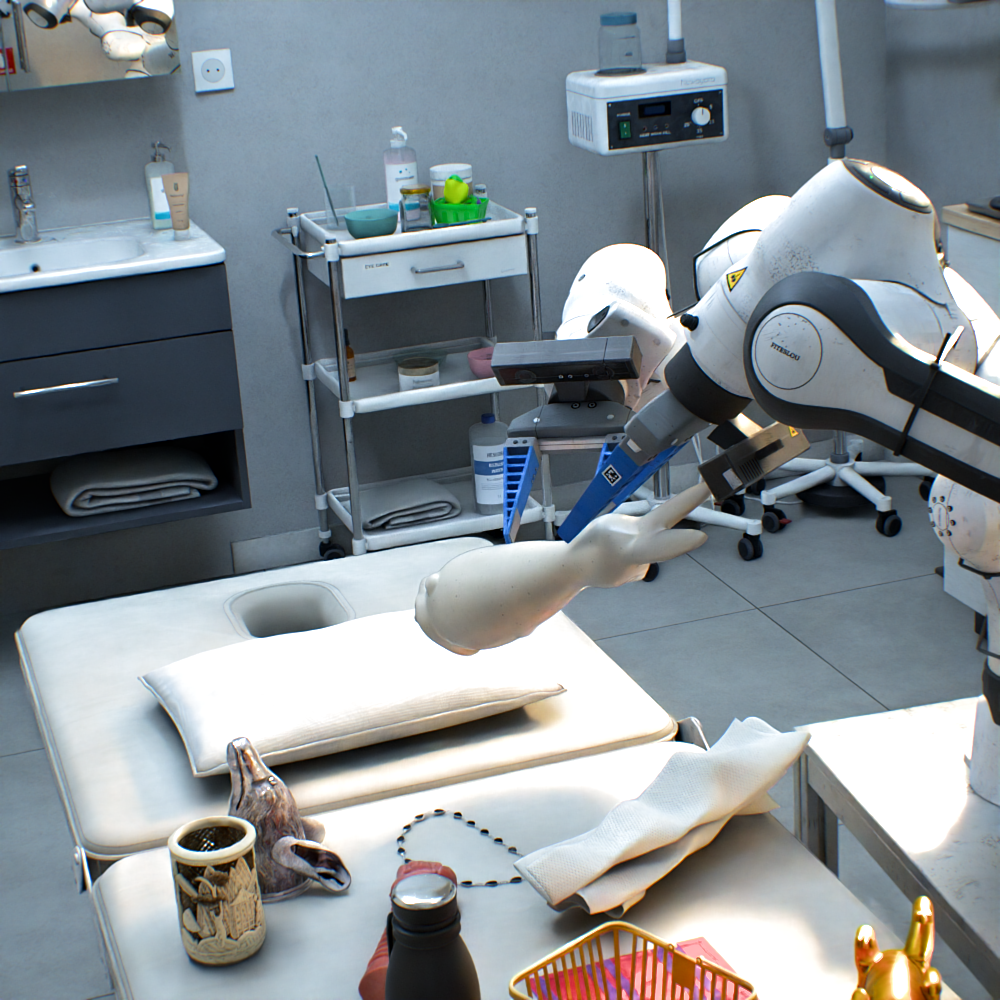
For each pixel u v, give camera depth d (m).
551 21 4.429
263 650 2.360
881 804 2.111
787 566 4.395
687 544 1.439
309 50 4.278
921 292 1.307
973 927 1.874
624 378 1.664
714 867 1.967
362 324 4.501
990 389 1.192
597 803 2.108
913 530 4.553
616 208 4.612
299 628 2.785
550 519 4.344
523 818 2.088
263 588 2.768
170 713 2.309
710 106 4.181
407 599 2.691
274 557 4.592
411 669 2.280
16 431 3.876
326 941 1.885
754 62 4.612
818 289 1.242
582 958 1.707
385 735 2.246
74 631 2.671
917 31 4.561
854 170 1.320
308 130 4.330
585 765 2.206
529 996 1.668
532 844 2.034
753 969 1.792
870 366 1.220
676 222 4.670
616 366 1.651
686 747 2.235
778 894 1.915
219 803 2.181
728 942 1.837
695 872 1.960
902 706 3.694
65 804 2.249
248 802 1.942
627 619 4.173
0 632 4.339
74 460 4.205
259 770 1.945
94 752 2.321
